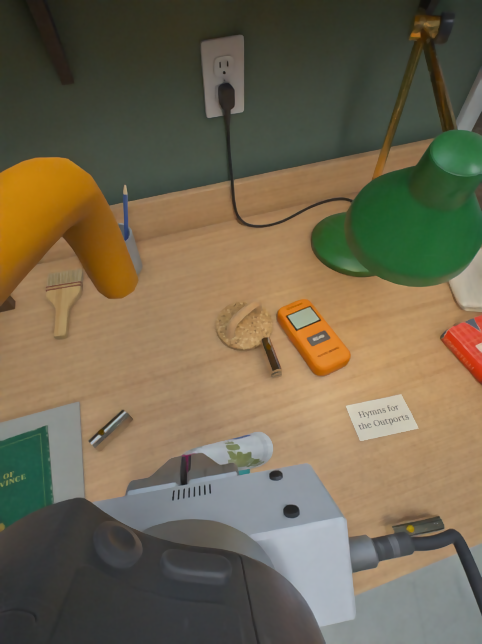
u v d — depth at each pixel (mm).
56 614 62
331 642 1067
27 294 695
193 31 539
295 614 88
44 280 715
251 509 138
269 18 555
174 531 113
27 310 672
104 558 79
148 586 79
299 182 778
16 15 469
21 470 502
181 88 595
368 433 523
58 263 741
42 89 539
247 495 147
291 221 798
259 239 767
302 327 605
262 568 97
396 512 465
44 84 535
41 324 652
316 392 563
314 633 88
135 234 755
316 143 753
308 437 523
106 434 507
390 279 388
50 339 633
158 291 691
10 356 615
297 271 711
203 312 659
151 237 773
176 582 83
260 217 808
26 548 74
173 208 733
